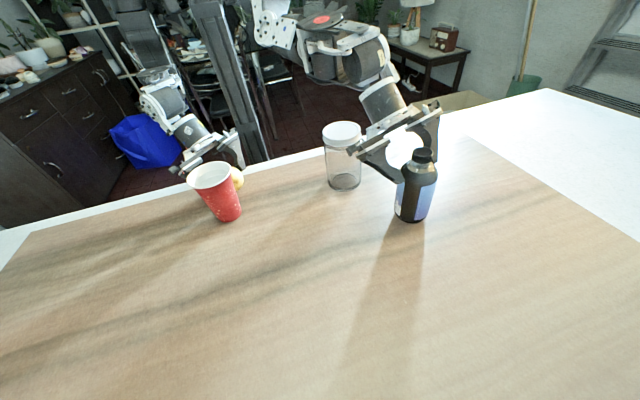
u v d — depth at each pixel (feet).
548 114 2.153
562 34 4.801
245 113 2.297
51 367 1.117
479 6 6.301
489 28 6.199
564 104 2.241
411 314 1.096
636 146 1.721
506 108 2.314
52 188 4.888
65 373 1.091
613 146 1.750
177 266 1.441
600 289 1.078
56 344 1.191
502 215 1.426
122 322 1.231
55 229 1.817
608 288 1.077
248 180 1.970
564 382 0.872
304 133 7.565
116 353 1.127
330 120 7.988
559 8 4.739
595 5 4.251
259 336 1.106
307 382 0.962
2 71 5.297
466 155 1.868
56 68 6.005
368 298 1.171
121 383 1.036
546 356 0.931
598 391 0.845
